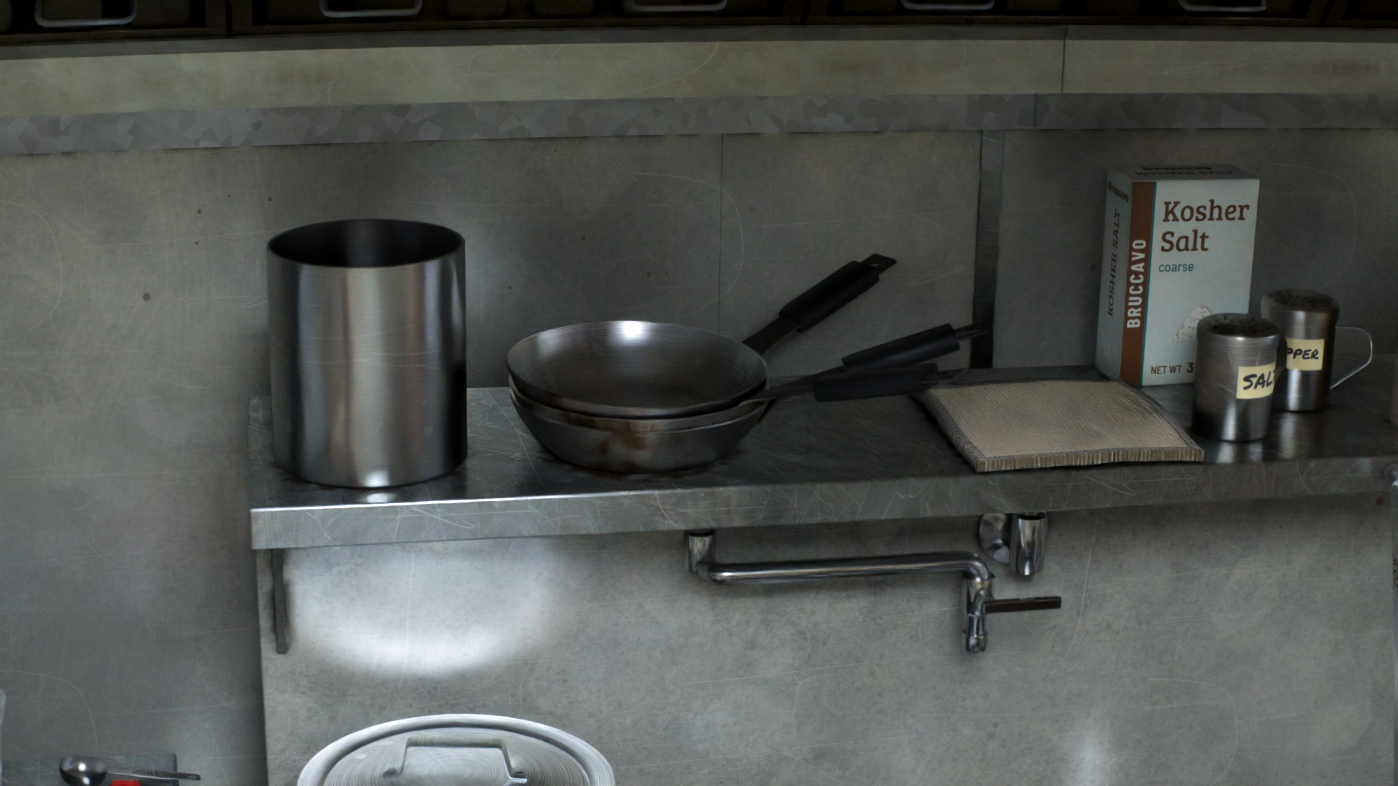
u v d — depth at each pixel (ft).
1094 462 6.256
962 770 7.300
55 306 6.884
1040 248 7.402
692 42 6.741
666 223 7.154
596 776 6.392
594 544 6.835
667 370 6.565
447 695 6.900
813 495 6.123
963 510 6.216
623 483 6.082
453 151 6.964
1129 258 6.821
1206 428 6.506
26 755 7.309
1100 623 7.227
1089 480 6.258
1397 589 6.407
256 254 6.950
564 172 7.046
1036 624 7.186
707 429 6.033
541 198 7.058
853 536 6.979
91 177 6.785
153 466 7.093
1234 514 7.196
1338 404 6.825
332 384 5.906
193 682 7.336
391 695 6.867
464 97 6.670
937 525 7.018
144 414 7.038
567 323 7.195
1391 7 7.040
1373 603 7.395
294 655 6.773
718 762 7.133
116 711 7.319
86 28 6.379
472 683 6.902
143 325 6.952
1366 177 7.535
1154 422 6.514
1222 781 7.497
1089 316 7.506
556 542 6.812
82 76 6.447
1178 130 7.363
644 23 6.670
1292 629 7.366
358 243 6.298
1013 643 7.192
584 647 6.932
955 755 7.278
